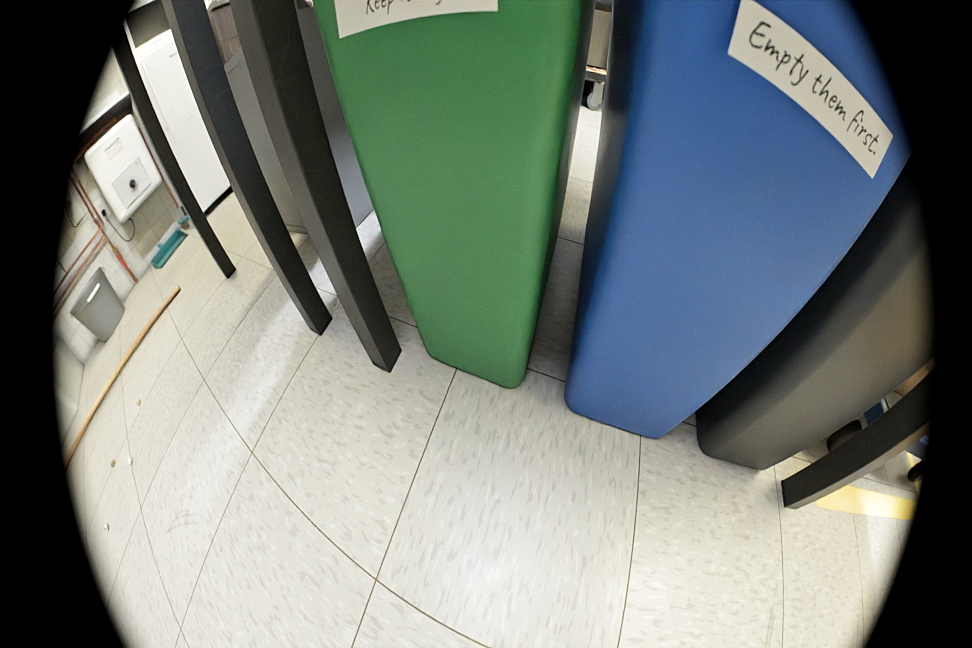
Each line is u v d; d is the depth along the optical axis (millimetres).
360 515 281
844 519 178
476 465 320
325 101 413
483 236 205
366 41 120
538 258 210
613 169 175
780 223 96
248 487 278
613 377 263
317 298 408
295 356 410
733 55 63
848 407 124
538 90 120
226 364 398
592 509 285
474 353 339
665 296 173
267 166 497
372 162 189
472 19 102
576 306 459
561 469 314
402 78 135
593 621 216
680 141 105
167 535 198
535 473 313
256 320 463
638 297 185
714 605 196
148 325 458
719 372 193
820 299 123
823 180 66
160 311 498
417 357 408
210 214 933
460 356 360
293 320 458
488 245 210
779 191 87
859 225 60
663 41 80
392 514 285
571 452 325
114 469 210
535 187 162
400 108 150
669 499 279
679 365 211
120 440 252
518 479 310
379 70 133
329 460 316
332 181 211
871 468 104
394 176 193
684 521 260
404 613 225
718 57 70
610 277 189
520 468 317
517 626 220
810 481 195
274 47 111
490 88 127
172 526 209
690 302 165
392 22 106
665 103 97
